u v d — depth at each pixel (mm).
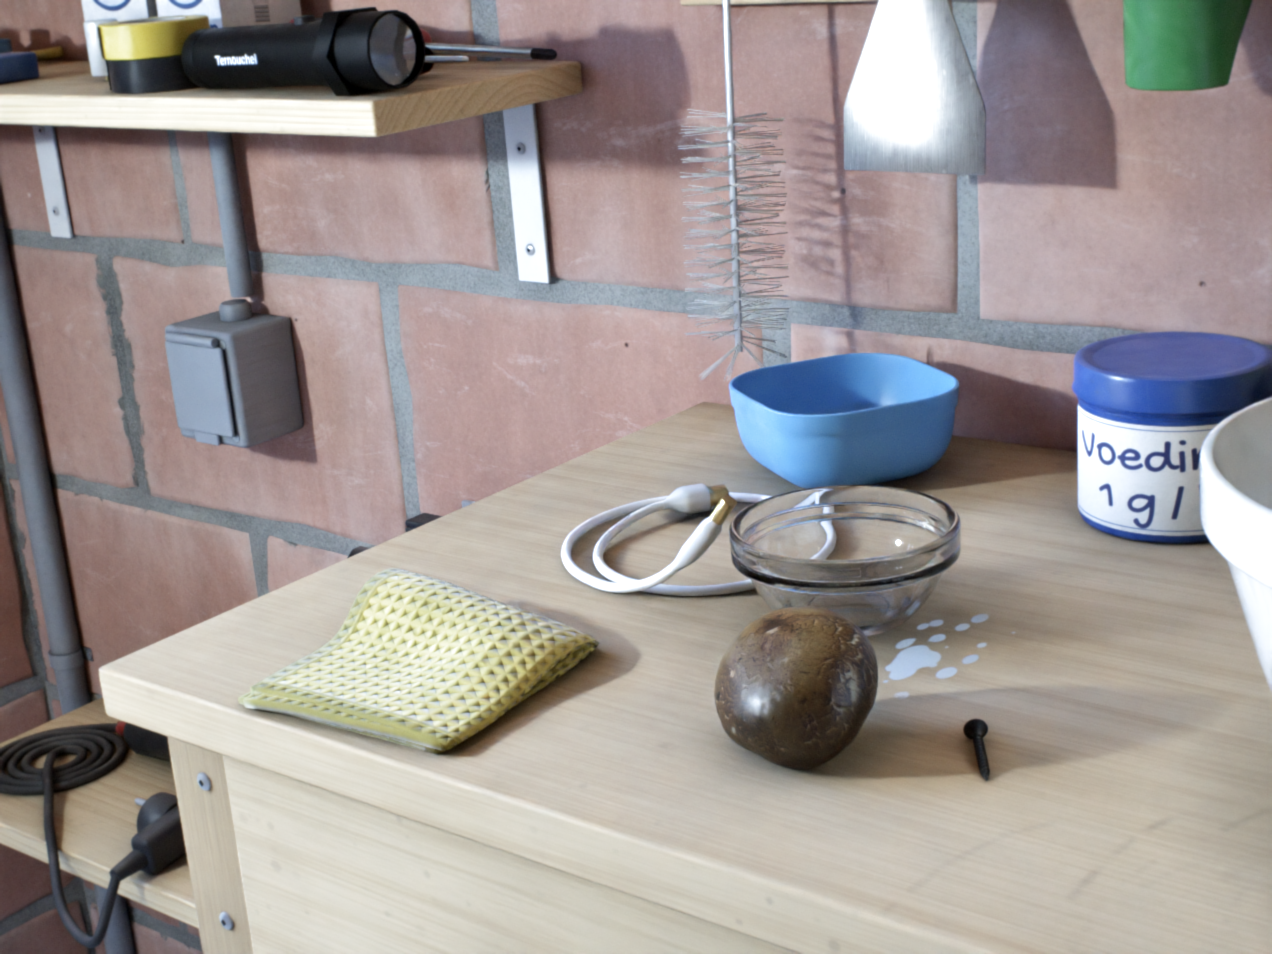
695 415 1030
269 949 753
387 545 863
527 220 1100
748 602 763
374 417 1241
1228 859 546
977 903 533
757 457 905
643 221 1052
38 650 1597
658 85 1018
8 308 1447
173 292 1335
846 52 940
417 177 1152
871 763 620
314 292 1241
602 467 952
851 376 954
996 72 892
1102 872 544
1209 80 773
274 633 770
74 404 1456
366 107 926
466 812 631
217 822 765
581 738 654
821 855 565
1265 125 820
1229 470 559
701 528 746
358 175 1184
